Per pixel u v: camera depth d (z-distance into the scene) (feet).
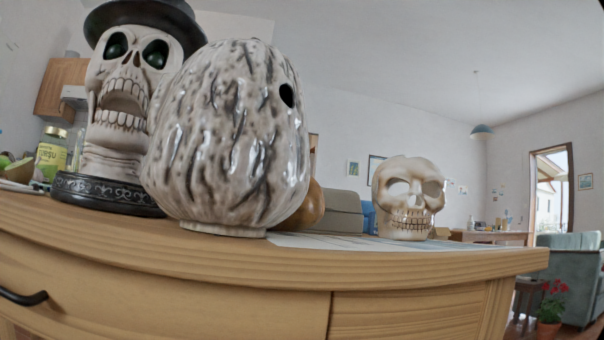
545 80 11.495
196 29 1.054
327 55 14.172
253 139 0.688
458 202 19.139
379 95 18.080
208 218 0.706
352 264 0.640
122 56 0.944
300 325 0.700
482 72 12.832
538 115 15.257
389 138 18.412
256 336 0.672
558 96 12.488
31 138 8.190
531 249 0.802
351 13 10.617
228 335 0.658
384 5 9.774
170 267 0.556
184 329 0.635
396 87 16.597
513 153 17.540
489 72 12.635
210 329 0.650
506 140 18.323
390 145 18.366
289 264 0.611
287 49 13.985
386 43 12.337
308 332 0.702
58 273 0.570
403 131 18.721
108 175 0.932
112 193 0.844
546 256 0.813
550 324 4.015
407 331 0.789
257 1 10.398
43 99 8.137
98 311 0.586
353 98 18.193
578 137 11.823
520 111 15.977
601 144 9.993
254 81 0.728
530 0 6.904
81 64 8.629
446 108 18.257
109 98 1.022
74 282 0.580
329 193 1.535
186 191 0.664
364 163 17.810
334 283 0.626
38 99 8.052
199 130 0.659
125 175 0.980
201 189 0.654
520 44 9.594
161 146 0.680
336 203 1.528
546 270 5.554
